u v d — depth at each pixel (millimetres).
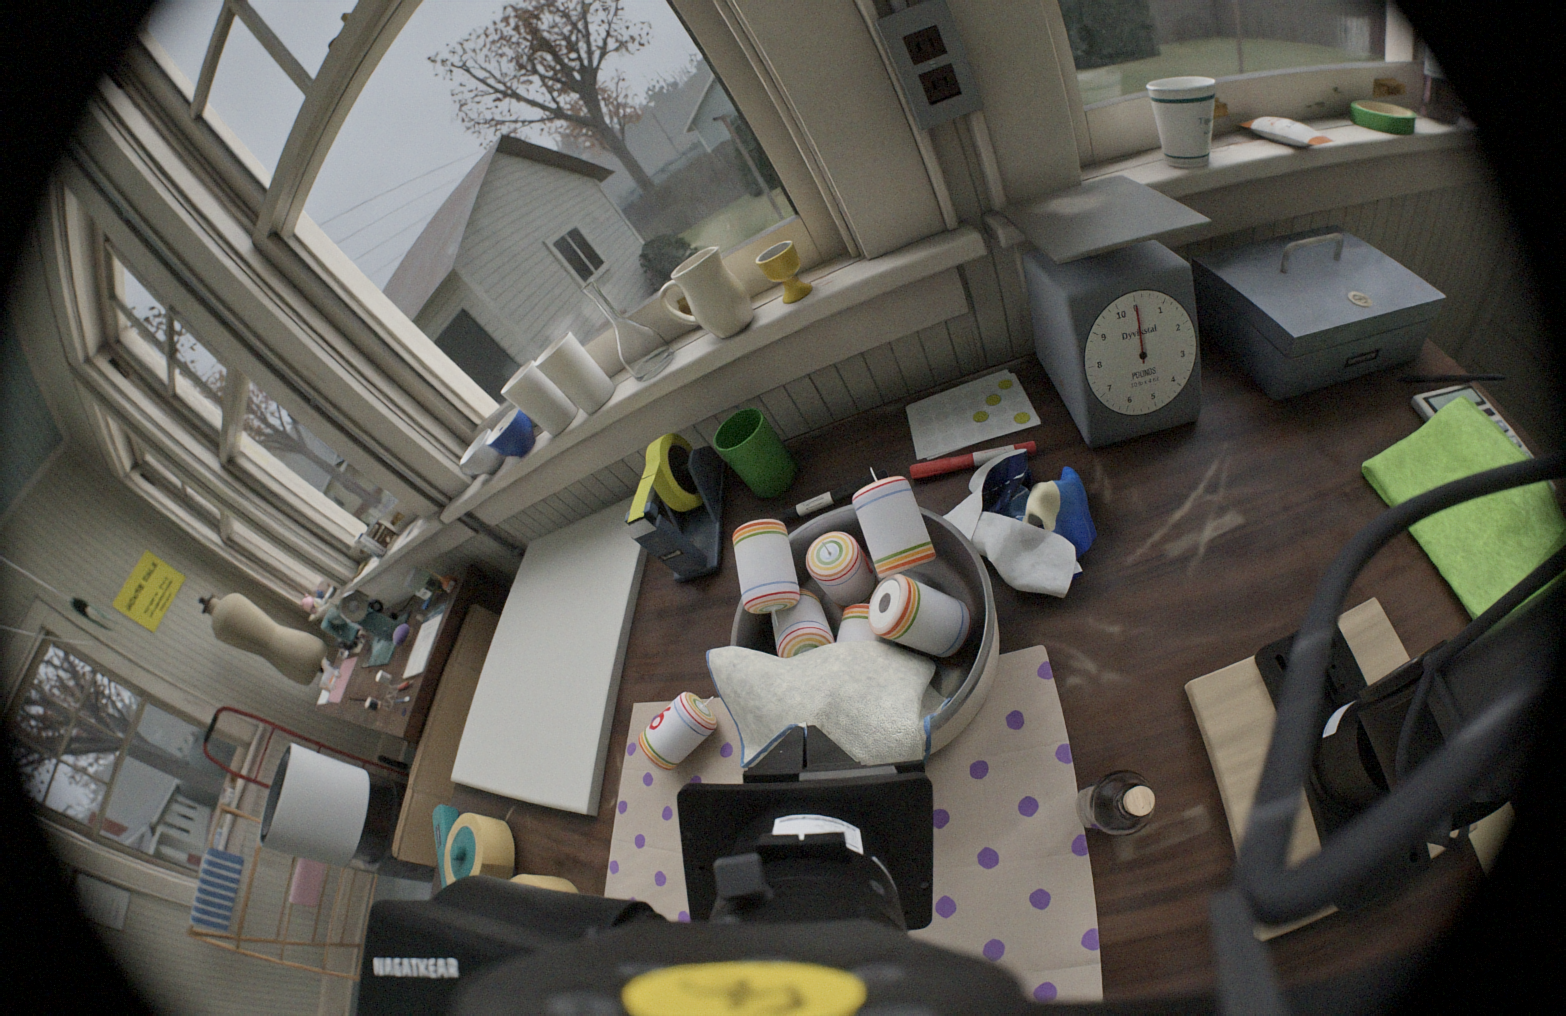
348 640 1111
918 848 140
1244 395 310
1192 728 215
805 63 303
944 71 279
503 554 1057
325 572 1232
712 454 645
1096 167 369
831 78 313
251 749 1255
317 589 1436
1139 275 280
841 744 261
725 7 276
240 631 1242
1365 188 216
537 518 922
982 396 499
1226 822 167
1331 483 220
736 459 531
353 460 753
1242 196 306
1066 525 330
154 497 994
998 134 335
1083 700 272
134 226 243
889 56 278
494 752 534
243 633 1255
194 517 1187
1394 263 173
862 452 550
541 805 458
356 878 1470
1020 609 340
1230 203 318
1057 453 404
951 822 269
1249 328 289
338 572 1237
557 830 424
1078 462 385
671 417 669
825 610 429
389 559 1009
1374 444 201
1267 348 271
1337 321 205
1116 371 329
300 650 1482
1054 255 280
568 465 760
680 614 541
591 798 417
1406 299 158
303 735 1575
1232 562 254
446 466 766
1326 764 125
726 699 346
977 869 239
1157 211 249
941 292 490
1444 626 112
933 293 492
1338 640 161
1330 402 245
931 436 504
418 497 850
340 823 544
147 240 274
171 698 966
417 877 655
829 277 489
